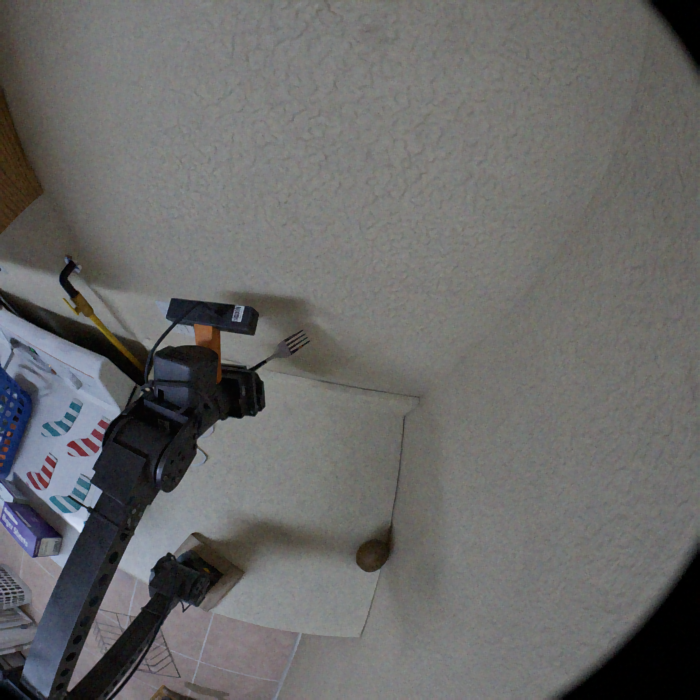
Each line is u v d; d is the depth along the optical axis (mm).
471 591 159
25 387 657
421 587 255
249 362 631
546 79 95
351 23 122
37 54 125
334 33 131
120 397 632
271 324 472
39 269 549
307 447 616
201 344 332
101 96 189
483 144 166
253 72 169
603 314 136
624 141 79
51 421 603
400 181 222
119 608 702
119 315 619
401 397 586
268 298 414
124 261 424
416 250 279
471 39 101
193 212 309
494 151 167
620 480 67
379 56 139
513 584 112
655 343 70
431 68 134
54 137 230
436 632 151
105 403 637
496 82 120
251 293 414
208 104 197
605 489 79
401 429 633
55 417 613
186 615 766
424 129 177
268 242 324
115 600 734
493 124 149
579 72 70
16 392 543
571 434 145
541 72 93
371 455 598
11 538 754
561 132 121
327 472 577
